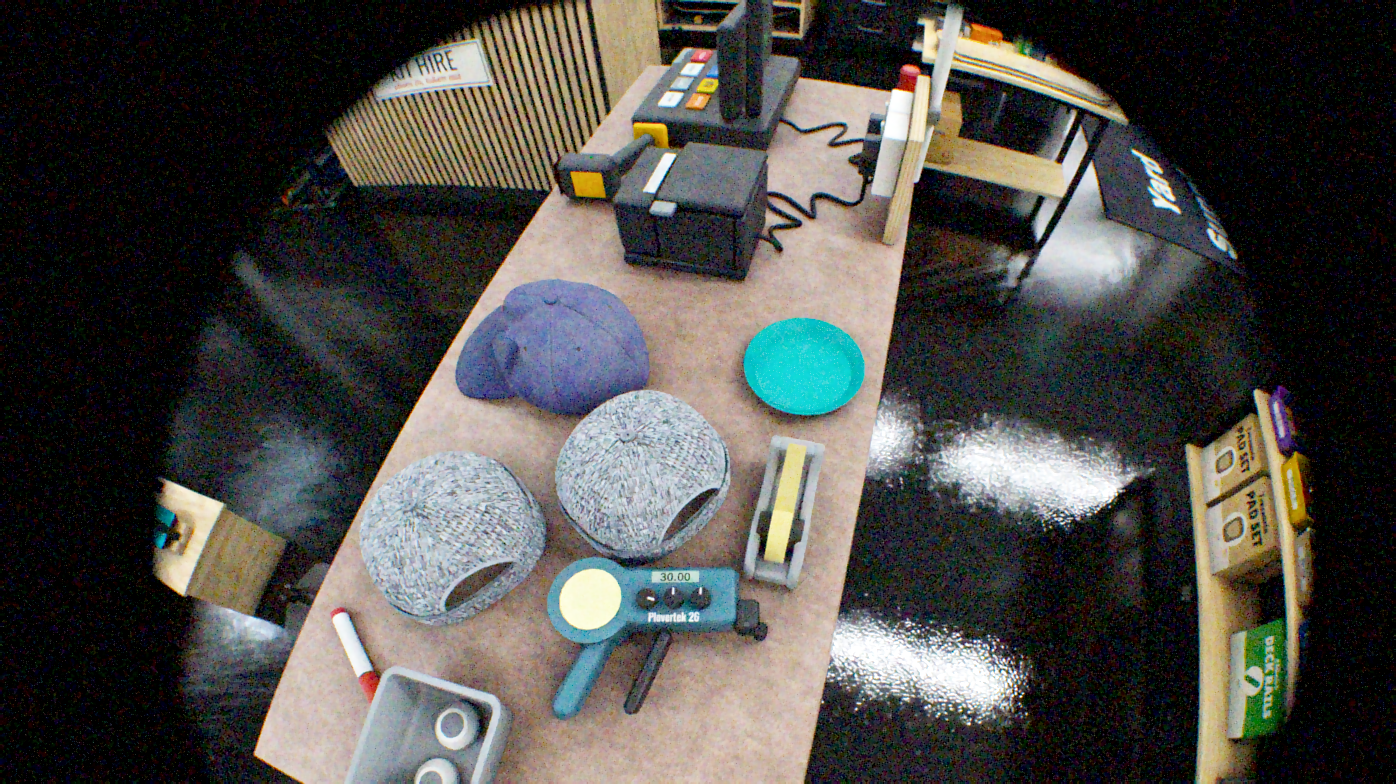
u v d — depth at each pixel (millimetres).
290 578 1513
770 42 813
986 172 1943
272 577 1514
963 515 1554
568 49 1447
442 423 614
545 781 467
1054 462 1617
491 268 1984
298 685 498
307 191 2323
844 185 766
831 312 666
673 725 484
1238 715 1142
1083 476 1598
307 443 1699
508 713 467
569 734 482
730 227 606
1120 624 1420
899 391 1722
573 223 743
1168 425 1670
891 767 1301
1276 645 1068
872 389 620
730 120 760
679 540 530
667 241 649
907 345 1795
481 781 428
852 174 777
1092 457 1623
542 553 549
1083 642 1405
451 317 1891
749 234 640
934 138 1862
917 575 1487
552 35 1401
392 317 1906
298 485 1637
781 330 642
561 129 1760
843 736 1332
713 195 588
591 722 486
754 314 666
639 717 487
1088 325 1836
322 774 466
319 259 2078
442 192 2141
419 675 444
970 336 1810
